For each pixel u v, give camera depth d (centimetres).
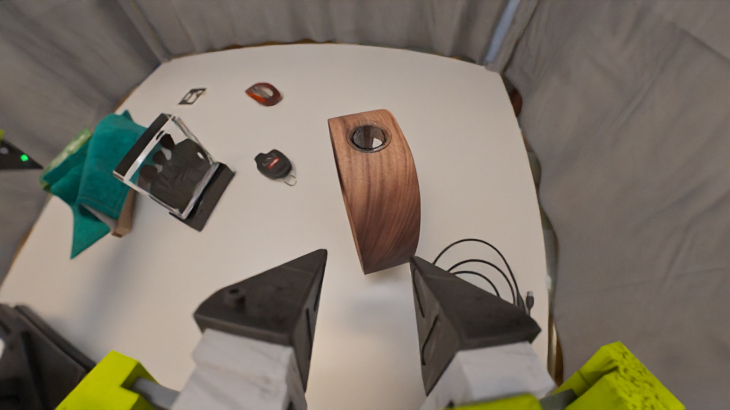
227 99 36.3
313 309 6.8
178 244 24.0
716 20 5.9
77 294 18.9
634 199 14.8
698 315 7.2
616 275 14.8
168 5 34.1
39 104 20.8
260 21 41.6
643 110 12.4
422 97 36.8
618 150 15.6
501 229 26.8
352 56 42.5
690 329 7.5
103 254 22.1
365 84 37.8
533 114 31.8
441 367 5.1
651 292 10.8
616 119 15.8
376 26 41.8
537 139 31.7
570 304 19.6
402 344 21.0
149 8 33.1
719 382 5.4
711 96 7.2
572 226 23.6
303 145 31.2
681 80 8.8
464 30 38.7
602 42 16.3
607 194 17.9
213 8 37.0
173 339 18.9
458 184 29.3
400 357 20.4
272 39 46.6
